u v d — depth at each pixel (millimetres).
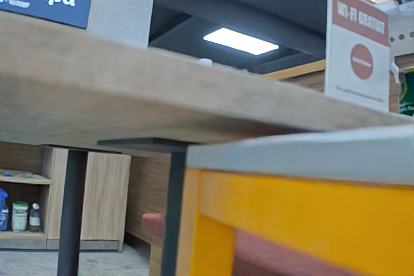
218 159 233
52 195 2510
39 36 155
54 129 448
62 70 160
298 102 232
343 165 130
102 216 2686
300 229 151
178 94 189
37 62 155
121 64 174
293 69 1613
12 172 2644
